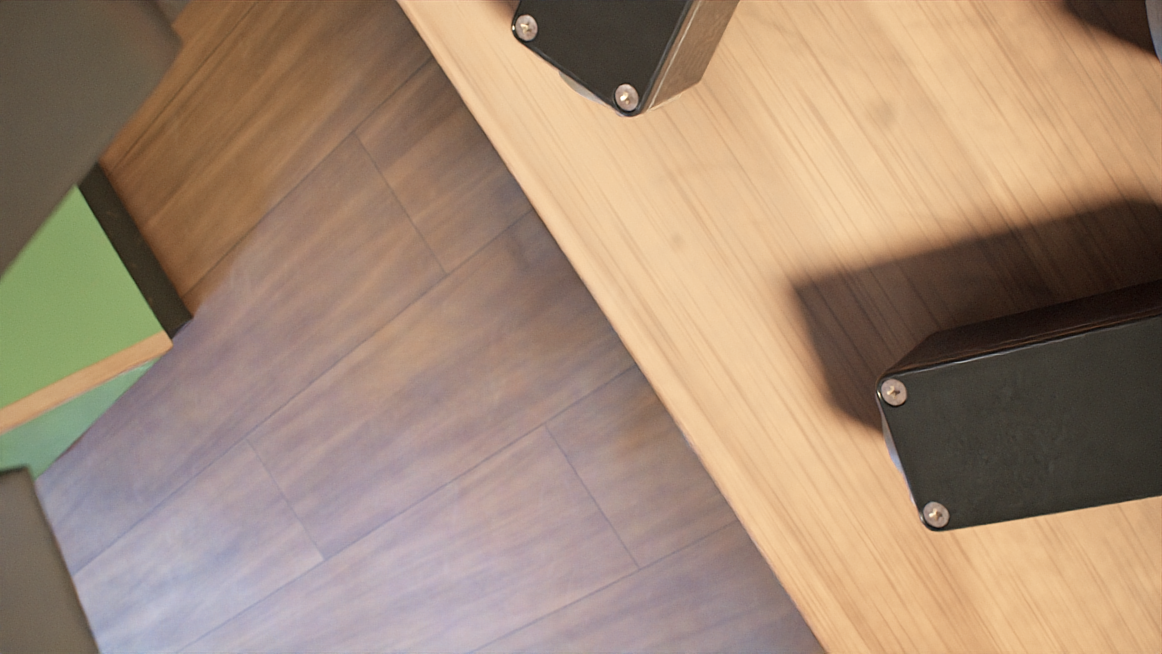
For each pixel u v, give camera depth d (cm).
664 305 39.0
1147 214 31.1
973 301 34.2
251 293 187.3
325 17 165.4
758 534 39.8
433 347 173.1
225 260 187.9
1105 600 34.7
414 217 168.0
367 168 169.5
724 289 37.8
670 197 37.8
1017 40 31.5
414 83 161.6
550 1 34.0
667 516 162.6
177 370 200.9
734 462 39.4
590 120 38.3
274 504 198.9
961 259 34.0
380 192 169.6
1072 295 32.7
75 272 183.0
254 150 178.5
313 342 183.9
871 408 36.6
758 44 35.0
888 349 35.8
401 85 162.7
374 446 184.2
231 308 190.4
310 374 186.2
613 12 33.2
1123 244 31.7
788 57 34.7
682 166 37.3
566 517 170.7
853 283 35.8
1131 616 34.4
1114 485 30.3
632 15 33.0
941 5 32.2
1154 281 31.2
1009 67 31.8
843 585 38.8
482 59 39.5
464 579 183.4
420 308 172.2
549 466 169.5
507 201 160.1
